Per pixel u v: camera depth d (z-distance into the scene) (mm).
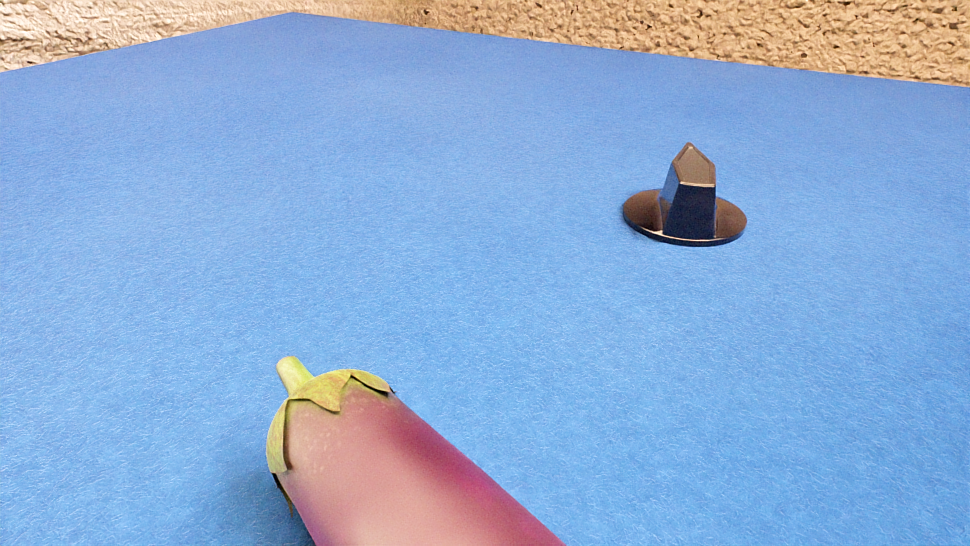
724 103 467
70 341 222
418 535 111
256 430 186
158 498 166
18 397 198
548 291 251
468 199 323
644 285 255
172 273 260
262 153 375
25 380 205
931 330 231
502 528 112
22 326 229
